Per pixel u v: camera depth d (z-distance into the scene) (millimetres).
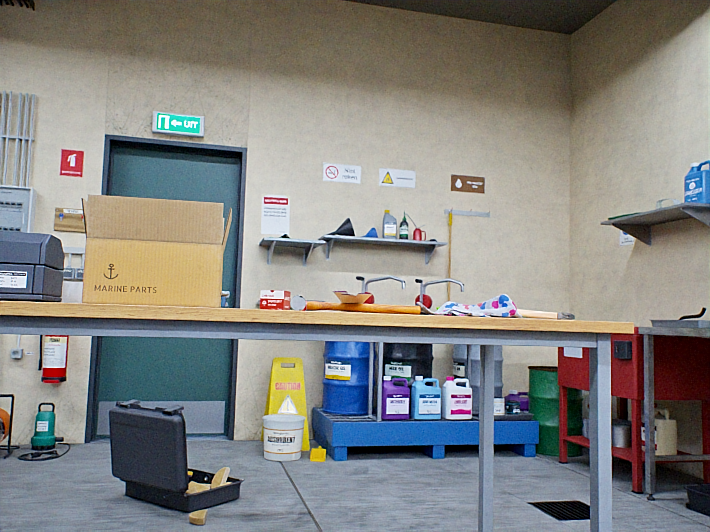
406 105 5129
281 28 4927
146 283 1456
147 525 2704
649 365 3416
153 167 4763
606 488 1674
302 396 4431
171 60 4708
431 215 5110
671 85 4323
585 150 5242
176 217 1470
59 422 4347
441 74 5223
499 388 4722
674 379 3583
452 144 5200
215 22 4808
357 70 5051
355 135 5006
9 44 4452
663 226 4323
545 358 5256
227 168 4894
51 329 1386
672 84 4315
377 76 5087
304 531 2682
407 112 5126
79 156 4503
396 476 3684
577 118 5379
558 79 5482
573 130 5427
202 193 4835
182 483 2834
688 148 4142
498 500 3252
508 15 5232
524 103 5386
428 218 5102
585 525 2895
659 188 4379
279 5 4937
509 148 5321
